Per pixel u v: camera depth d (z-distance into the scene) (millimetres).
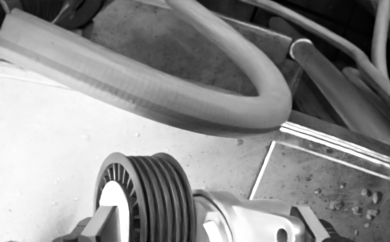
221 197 182
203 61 820
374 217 331
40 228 342
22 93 278
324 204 326
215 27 358
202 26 368
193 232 184
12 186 320
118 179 195
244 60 332
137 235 186
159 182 183
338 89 561
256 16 1061
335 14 1043
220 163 309
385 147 326
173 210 182
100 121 291
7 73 260
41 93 278
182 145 301
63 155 306
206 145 301
